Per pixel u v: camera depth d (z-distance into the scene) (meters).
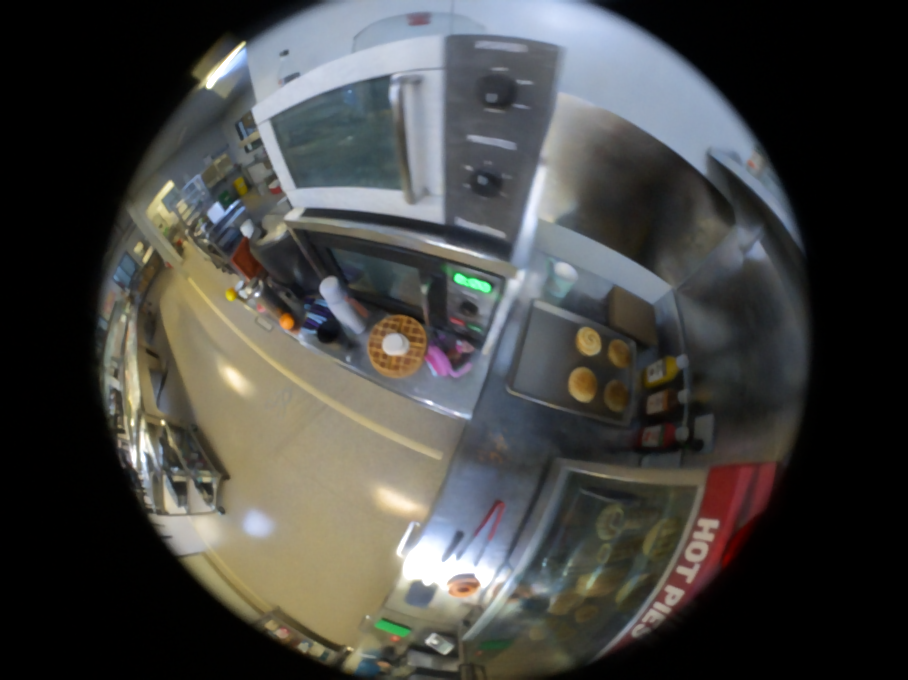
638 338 0.653
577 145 0.414
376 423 1.372
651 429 0.478
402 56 0.093
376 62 0.099
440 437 1.353
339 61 0.088
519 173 0.207
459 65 0.102
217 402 1.275
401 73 0.116
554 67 0.077
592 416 0.546
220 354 1.493
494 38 0.063
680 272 0.549
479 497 0.479
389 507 1.122
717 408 0.285
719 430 0.247
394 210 0.326
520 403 0.591
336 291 0.484
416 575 0.354
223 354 1.496
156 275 2.410
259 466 1.110
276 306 0.609
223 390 1.338
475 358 0.645
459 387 0.609
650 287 0.704
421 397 0.594
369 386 1.479
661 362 0.535
